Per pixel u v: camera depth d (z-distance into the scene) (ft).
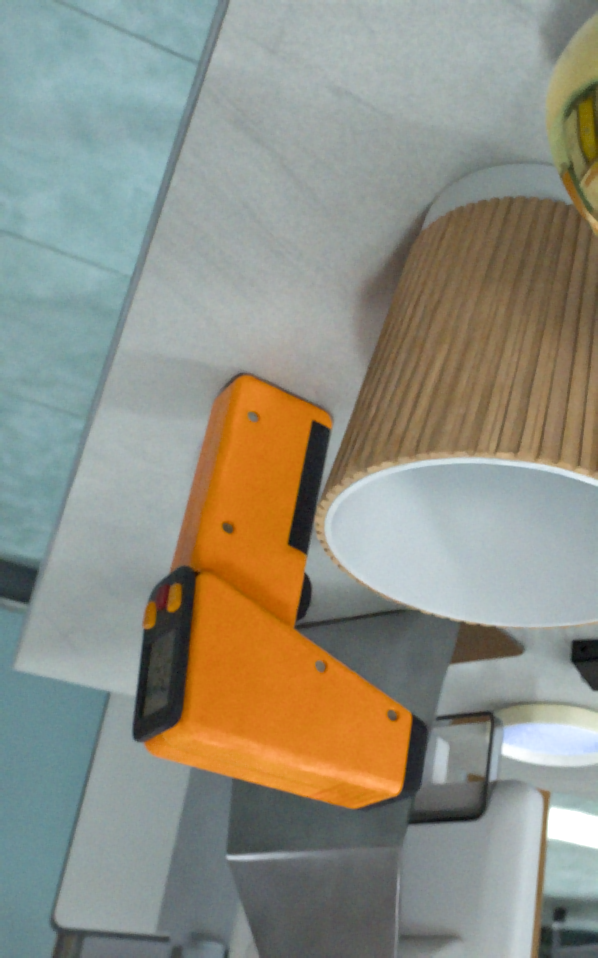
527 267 1.044
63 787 7.411
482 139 1.108
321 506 1.034
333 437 1.598
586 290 1.047
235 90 1.079
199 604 1.319
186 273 1.315
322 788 1.418
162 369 1.486
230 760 1.341
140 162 4.556
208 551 1.364
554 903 17.088
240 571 1.383
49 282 5.255
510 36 1.004
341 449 1.040
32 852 7.200
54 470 6.781
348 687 1.408
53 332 5.588
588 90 0.812
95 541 1.943
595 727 2.467
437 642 2.006
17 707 7.446
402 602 1.194
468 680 2.382
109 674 2.517
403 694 1.992
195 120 1.115
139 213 4.812
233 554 1.384
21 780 7.311
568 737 2.591
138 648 2.366
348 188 1.179
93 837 4.236
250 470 1.431
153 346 1.444
